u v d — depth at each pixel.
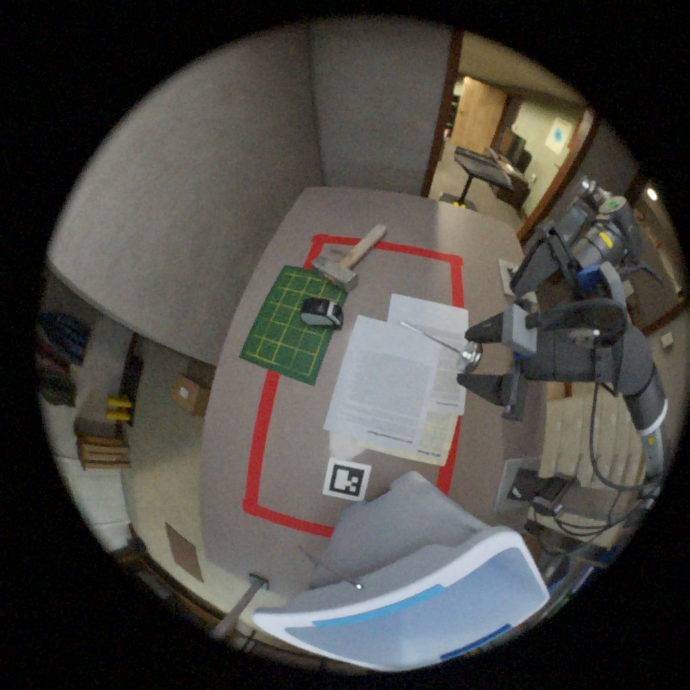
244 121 0.380
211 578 0.590
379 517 0.248
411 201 0.670
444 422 0.423
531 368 0.169
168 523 0.770
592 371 0.108
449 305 0.518
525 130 1.241
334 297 0.518
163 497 0.878
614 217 0.070
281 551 0.305
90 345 0.668
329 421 0.410
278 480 0.375
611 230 0.080
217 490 0.350
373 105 0.685
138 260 0.291
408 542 0.151
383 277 0.542
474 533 0.112
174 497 0.908
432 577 0.072
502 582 0.113
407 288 0.532
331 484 0.378
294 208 0.653
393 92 0.564
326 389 0.447
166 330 0.465
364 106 0.698
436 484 0.376
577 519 0.382
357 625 0.081
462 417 0.426
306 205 0.658
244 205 0.672
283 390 0.444
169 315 0.469
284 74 0.296
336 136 0.952
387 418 0.426
